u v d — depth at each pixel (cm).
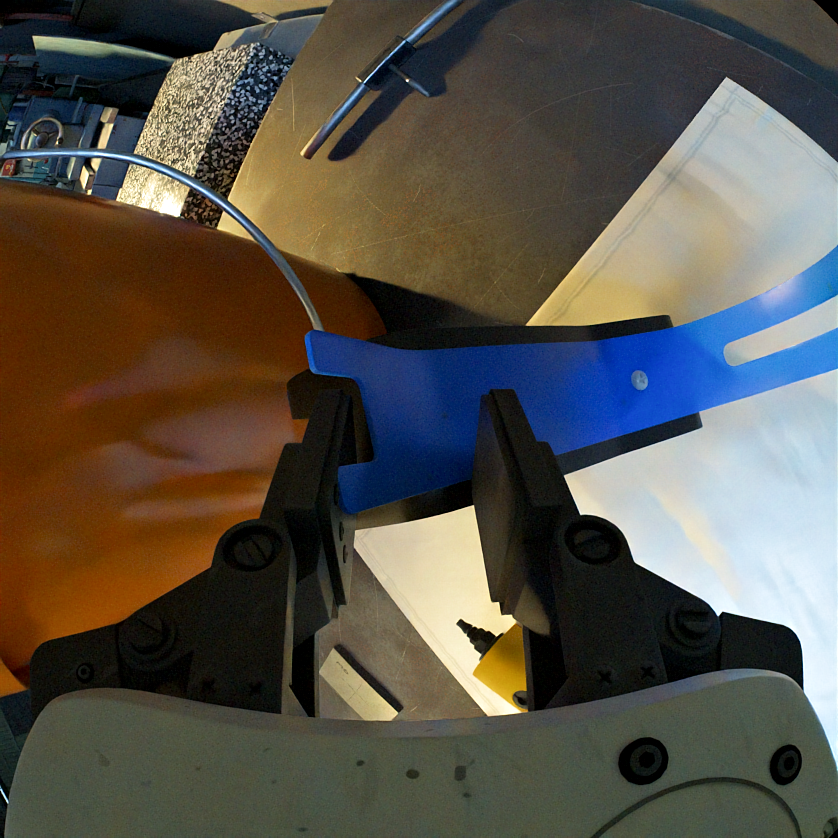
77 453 10.2
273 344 17.7
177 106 47.5
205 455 14.8
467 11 19.9
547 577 6.2
